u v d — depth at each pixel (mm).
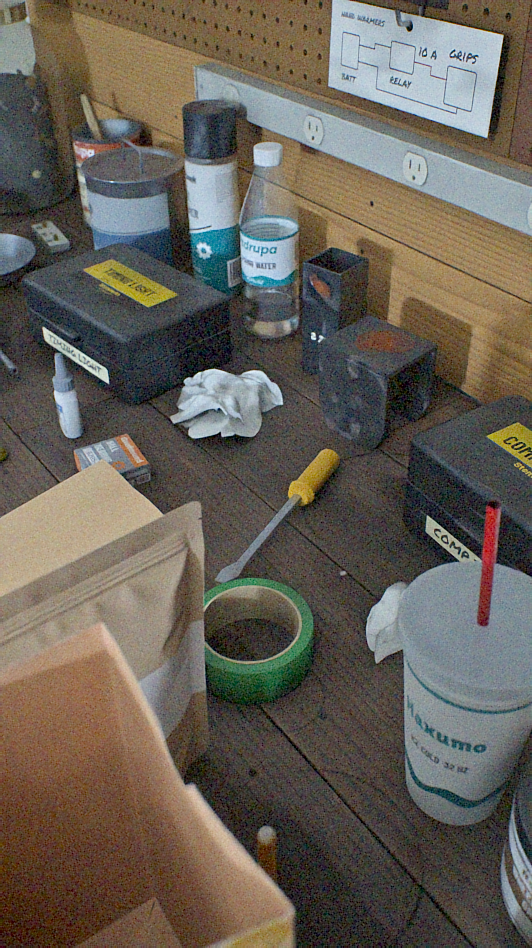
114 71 1352
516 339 894
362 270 951
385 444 914
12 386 1015
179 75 1210
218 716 652
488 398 959
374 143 911
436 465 732
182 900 462
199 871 385
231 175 1081
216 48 1118
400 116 905
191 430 926
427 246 946
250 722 647
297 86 1022
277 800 598
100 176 1155
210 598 697
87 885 496
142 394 971
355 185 1003
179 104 1238
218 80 1092
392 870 558
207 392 954
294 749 629
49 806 438
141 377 959
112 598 485
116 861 498
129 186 1130
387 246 998
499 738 509
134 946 523
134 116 1355
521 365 902
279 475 876
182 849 405
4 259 1260
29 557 741
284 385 1006
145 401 986
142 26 1238
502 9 761
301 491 821
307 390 997
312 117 973
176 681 544
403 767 616
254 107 1053
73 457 906
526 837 482
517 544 678
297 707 657
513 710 490
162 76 1247
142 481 868
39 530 763
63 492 794
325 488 859
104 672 411
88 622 478
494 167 817
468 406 966
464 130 819
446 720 507
